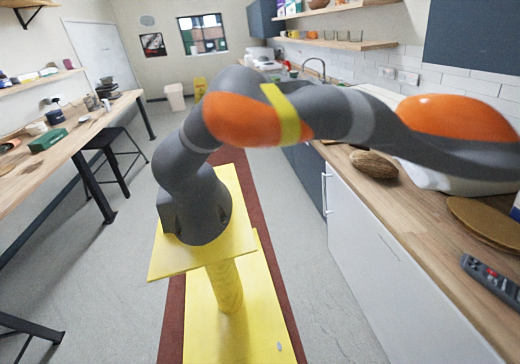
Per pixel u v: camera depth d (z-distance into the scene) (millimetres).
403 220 457
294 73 1670
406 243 413
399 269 456
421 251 395
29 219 1152
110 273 906
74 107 1606
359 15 1086
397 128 250
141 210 1219
